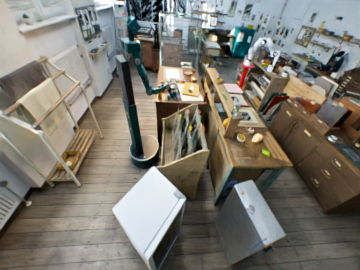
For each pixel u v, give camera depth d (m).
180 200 1.167
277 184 2.374
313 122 2.265
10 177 1.664
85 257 1.525
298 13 5.680
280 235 1.082
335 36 4.218
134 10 6.080
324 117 2.146
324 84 2.585
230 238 1.520
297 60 5.112
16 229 1.634
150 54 4.723
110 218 1.800
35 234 1.619
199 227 1.825
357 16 3.890
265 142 1.682
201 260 1.601
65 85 2.401
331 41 4.508
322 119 2.172
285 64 4.016
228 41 7.054
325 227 1.973
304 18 5.423
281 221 1.972
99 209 1.858
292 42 5.900
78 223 1.730
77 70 2.718
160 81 2.462
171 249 1.643
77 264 1.483
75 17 2.589
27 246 1.543
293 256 1.709
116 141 2.683
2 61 1.465
